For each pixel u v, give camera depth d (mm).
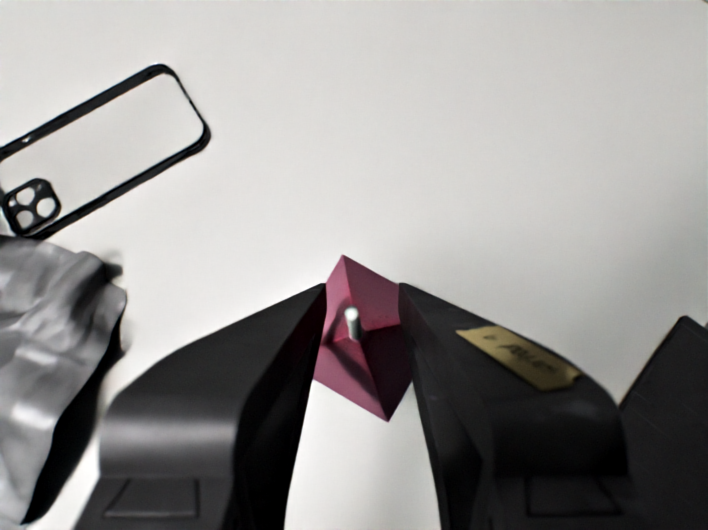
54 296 298
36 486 310
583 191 341
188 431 70
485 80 363
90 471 311
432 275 331
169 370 82
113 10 389
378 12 380
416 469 304
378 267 334
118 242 345
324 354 161
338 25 378
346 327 124
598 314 322
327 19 380
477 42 371
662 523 251
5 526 302
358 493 302
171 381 78
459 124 356
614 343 317
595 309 322
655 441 260
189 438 69
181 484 69
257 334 100
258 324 106
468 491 100
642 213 336
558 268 329
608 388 311
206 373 81
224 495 68
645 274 326
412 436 309
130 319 332
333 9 382
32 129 367
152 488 69
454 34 373
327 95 365
